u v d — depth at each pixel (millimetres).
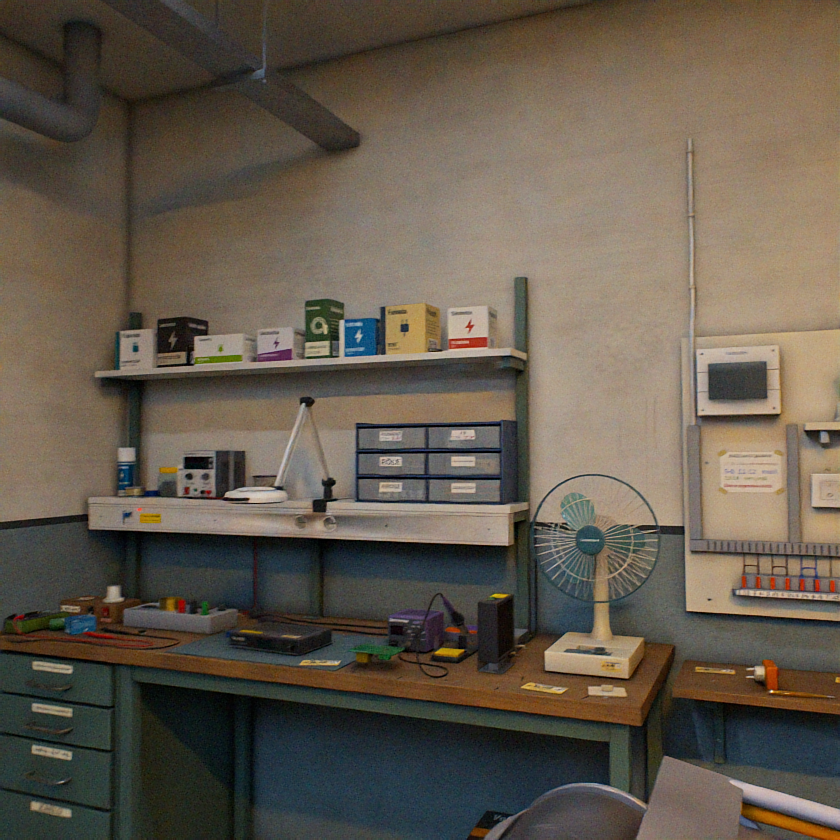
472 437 2363
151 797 2433
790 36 2246
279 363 2613
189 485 2720
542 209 2501
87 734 2341
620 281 2403
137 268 3106
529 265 2512
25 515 2676
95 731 2330
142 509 2771
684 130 2347
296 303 2829
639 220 2388
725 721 2253
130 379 3010
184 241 3025
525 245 2519
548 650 2024
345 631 2497
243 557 2879
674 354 2337
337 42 2693
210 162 2991
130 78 2942
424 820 2584
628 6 2420
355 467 2720
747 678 2104
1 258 2613
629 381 2384
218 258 2963
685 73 2351
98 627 2576
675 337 2338
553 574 2451
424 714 1959
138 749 2318
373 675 2002
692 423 2258
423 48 2674
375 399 2700
